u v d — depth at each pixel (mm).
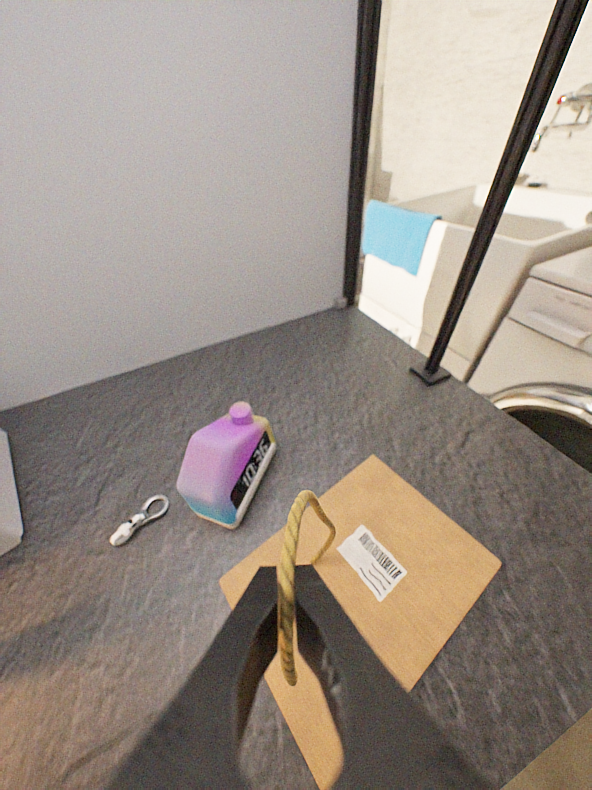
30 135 382
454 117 1091
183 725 67
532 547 334
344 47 450
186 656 294
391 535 355
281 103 466
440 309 837
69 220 457
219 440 333
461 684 260
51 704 276
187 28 375
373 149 1487
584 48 735
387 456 442
